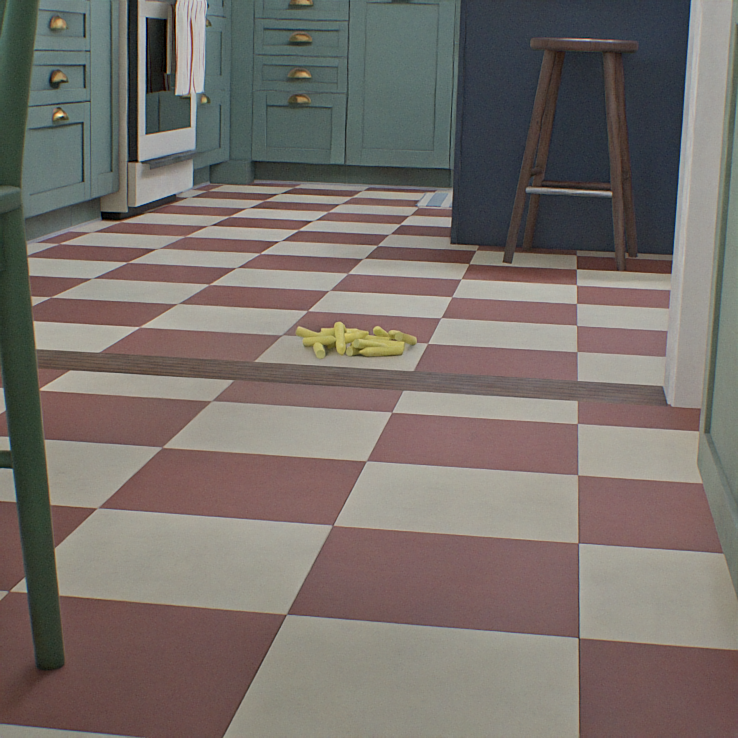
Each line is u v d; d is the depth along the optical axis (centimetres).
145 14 489.7
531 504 195.2
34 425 134.1
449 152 639.1
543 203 456.7
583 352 298.0
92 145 464.3
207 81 605.6
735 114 170.9
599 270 416.1
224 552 172.7
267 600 158.0
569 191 417.8
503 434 231.0
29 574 136.8
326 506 191.5
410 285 377.8
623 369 282.8
